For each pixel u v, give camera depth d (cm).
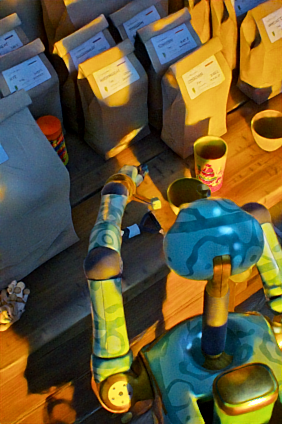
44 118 241.6
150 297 239.4
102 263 180.0
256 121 249.4
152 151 251.0
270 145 245.3
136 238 234.4
